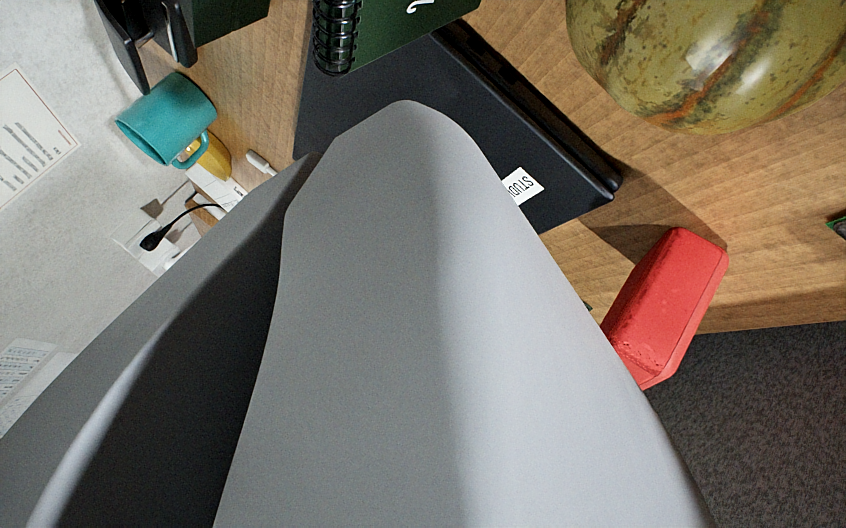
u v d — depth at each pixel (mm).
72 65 630
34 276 893
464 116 332
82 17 592
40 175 720
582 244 412
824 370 356
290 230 53
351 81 380
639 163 307
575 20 164
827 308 309
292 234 51
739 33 131
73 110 687
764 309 343
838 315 308
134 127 610
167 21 502
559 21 263
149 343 51
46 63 594
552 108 314
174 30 517
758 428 374
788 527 314
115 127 793
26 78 583
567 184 324
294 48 438
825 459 318
